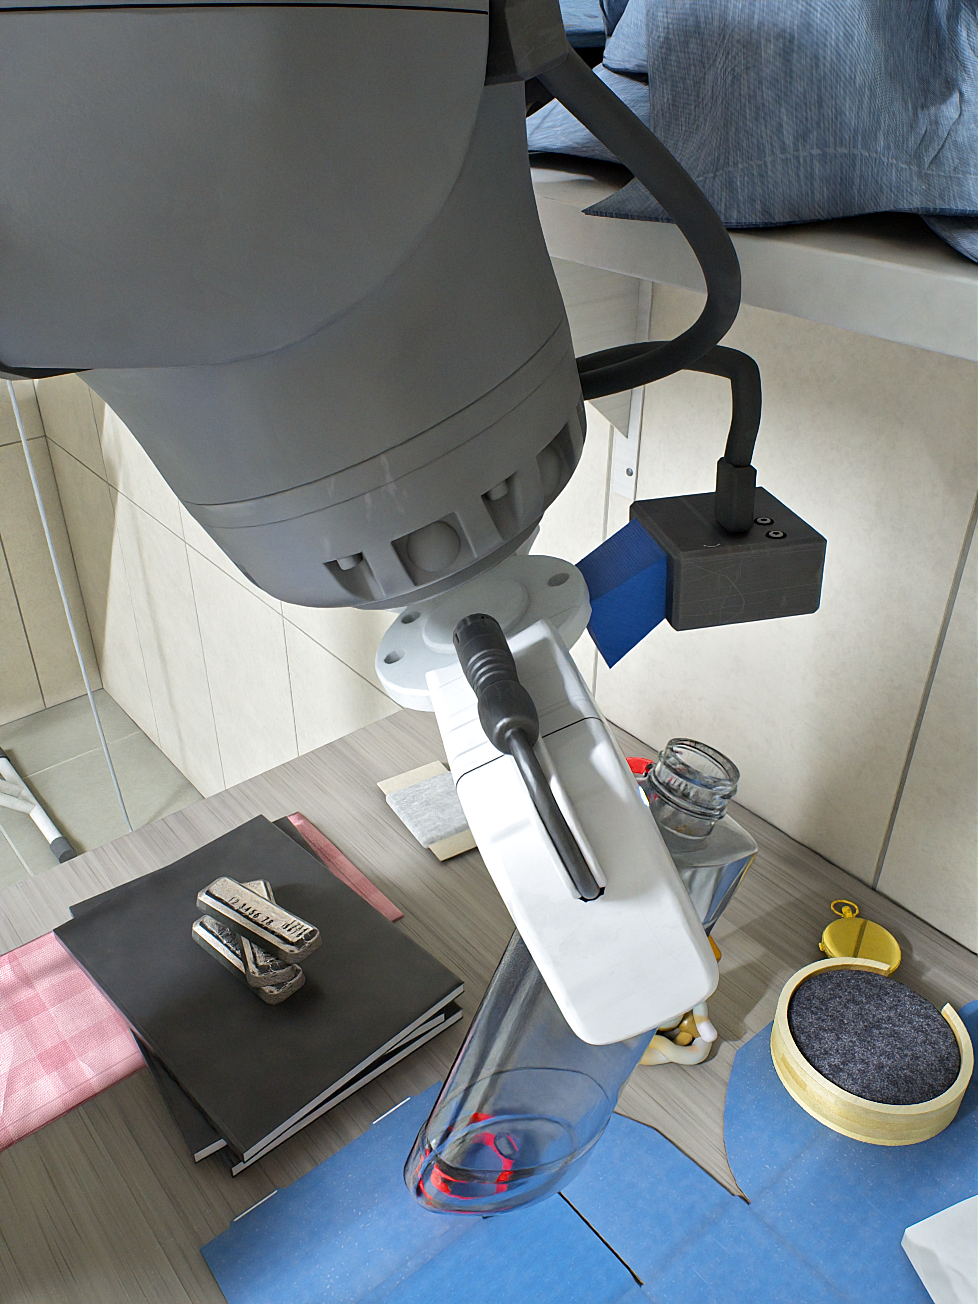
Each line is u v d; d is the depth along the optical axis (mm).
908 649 708
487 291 210
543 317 227
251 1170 605
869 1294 546
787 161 270
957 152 264
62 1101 640
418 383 207
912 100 273
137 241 149
